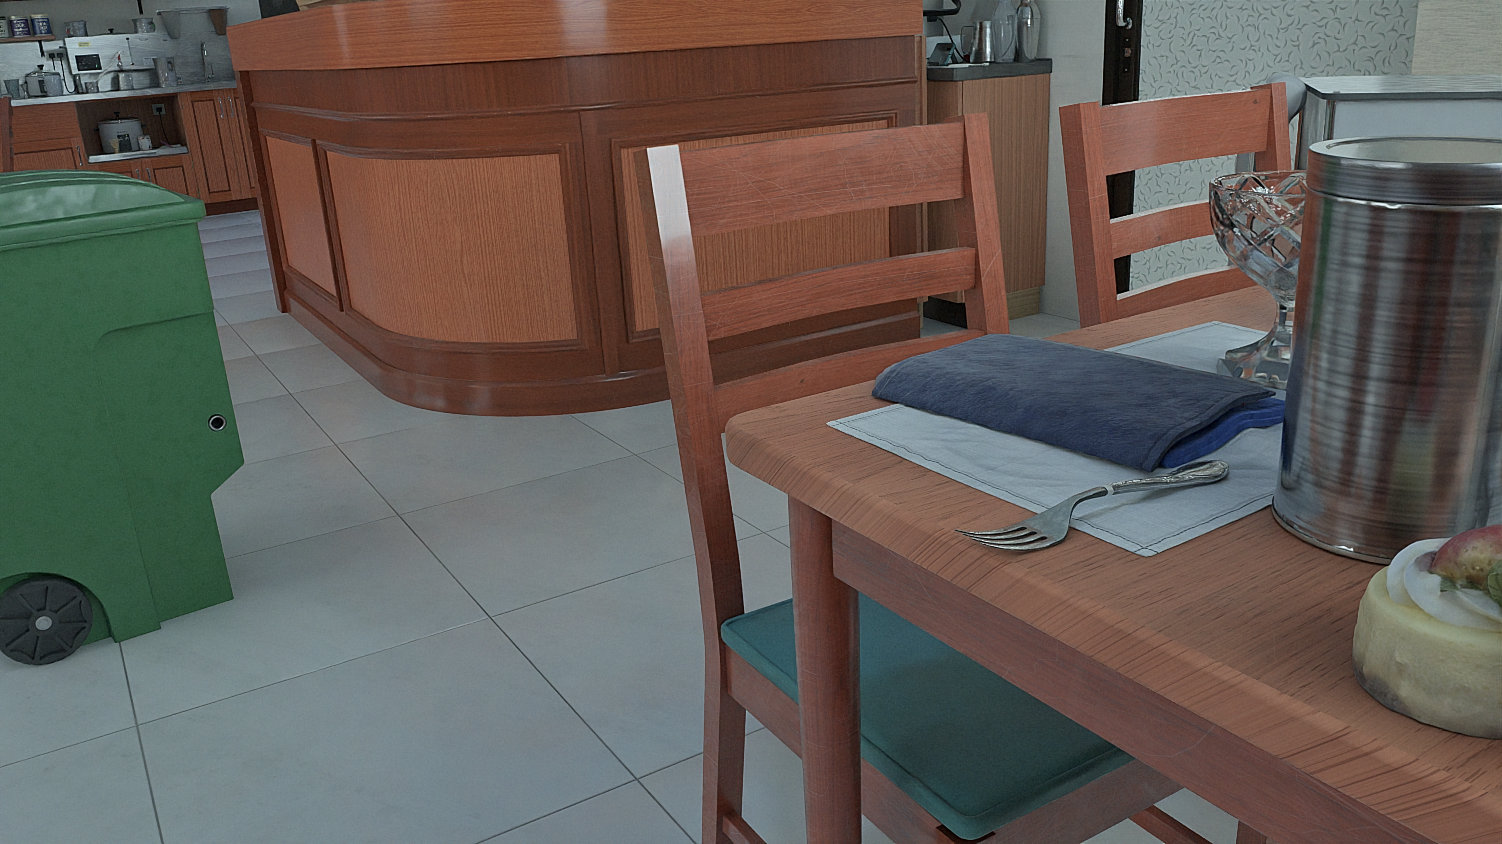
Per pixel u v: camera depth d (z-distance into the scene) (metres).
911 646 1.065
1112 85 3.574
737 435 0.766
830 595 0.794
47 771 1.717
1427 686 0.415
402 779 1.666
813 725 0.835
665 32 3.002
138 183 2.002
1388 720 0.423
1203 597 0.520
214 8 7.650
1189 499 0.621
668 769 1.660
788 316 1.168
